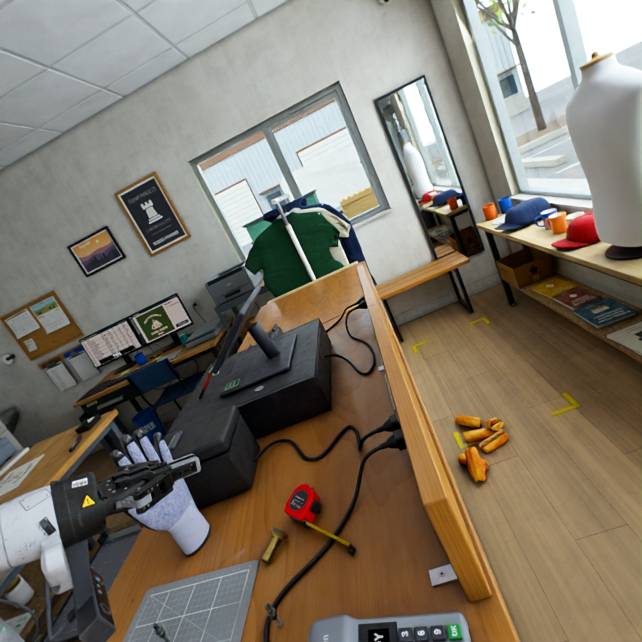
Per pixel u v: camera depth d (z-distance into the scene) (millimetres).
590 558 1360
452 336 3177
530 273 2779
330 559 583
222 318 3393
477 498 1766
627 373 2023
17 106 2625
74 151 3414
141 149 3393
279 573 600
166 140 3364
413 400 602
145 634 605
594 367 2165
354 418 883
